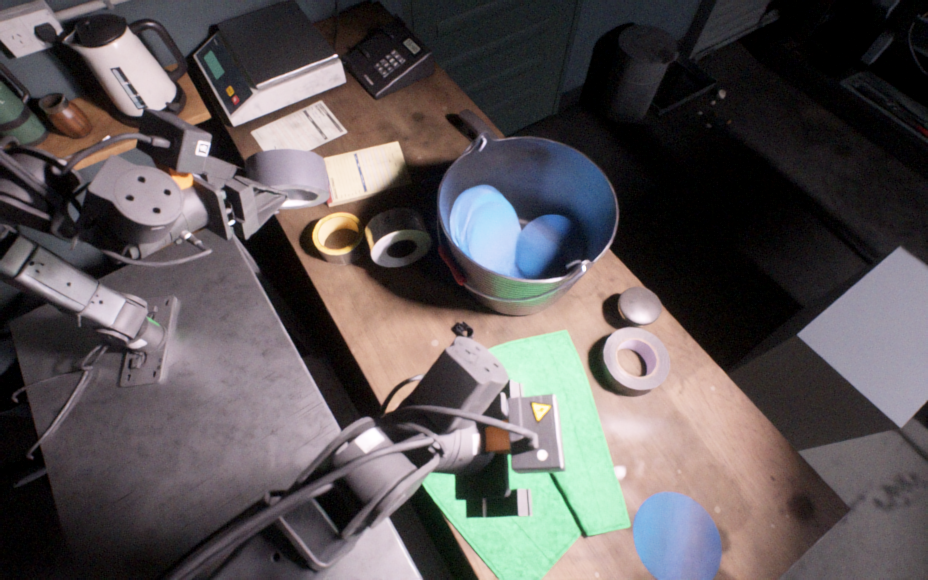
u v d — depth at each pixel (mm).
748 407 890
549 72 2296
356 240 1008
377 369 919
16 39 1075
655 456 847
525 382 896
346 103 1267
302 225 1079
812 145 2501
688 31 2691
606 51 2416
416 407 372
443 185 857
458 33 1812
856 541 1627
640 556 772
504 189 1008
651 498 813
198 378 884
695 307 2046
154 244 501
